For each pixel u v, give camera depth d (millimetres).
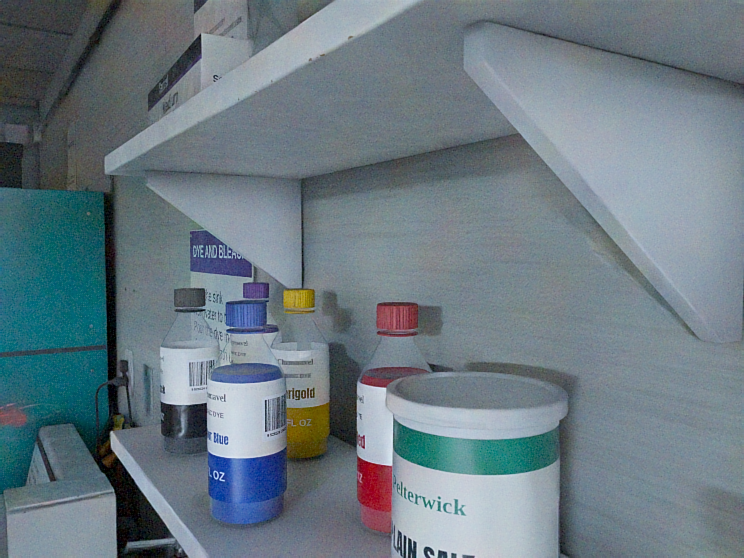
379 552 440
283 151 548
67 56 2491
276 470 487
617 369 403
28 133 3531
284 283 762
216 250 1029
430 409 296
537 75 247
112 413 1772
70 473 1312
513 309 479
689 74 299
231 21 954
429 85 326
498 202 489
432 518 301
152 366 1451
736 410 341
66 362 1697
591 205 278
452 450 295
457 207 530
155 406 1438
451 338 542
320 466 614
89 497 1173
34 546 1120
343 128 443
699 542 360
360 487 475
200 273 1104
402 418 317
